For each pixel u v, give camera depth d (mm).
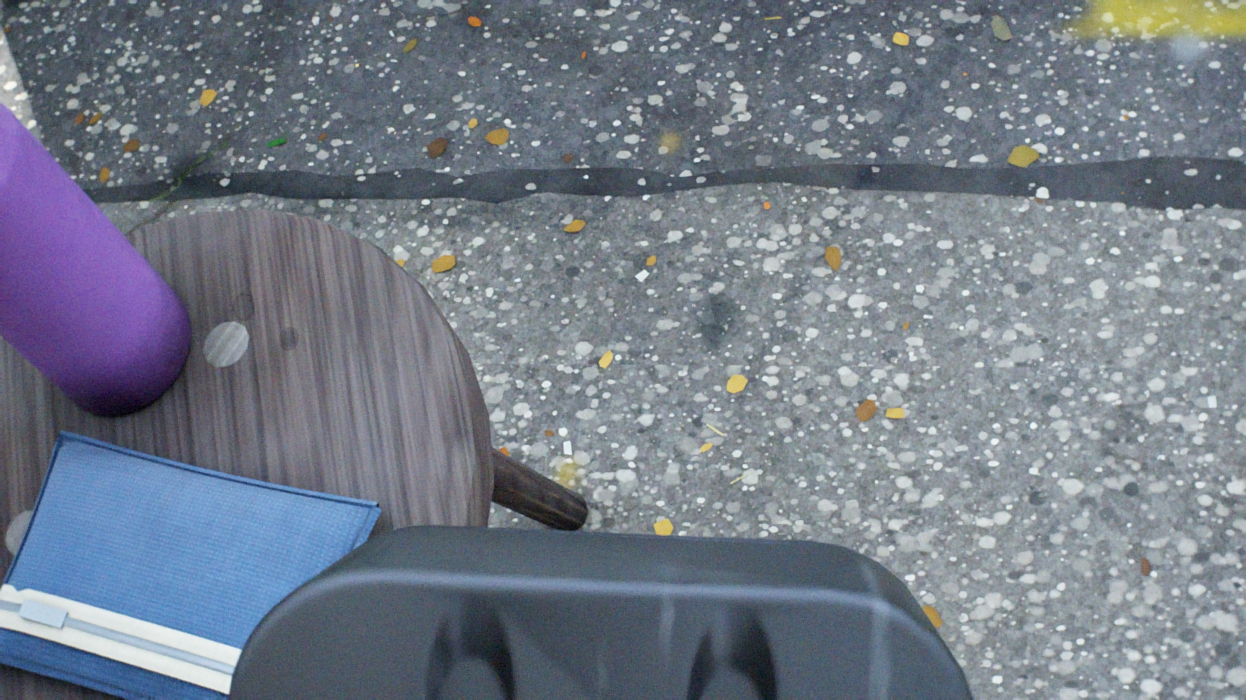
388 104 1556
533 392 1401
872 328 1355
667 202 1445
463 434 863
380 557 126
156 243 958
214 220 954
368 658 121
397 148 1533
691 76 1492
